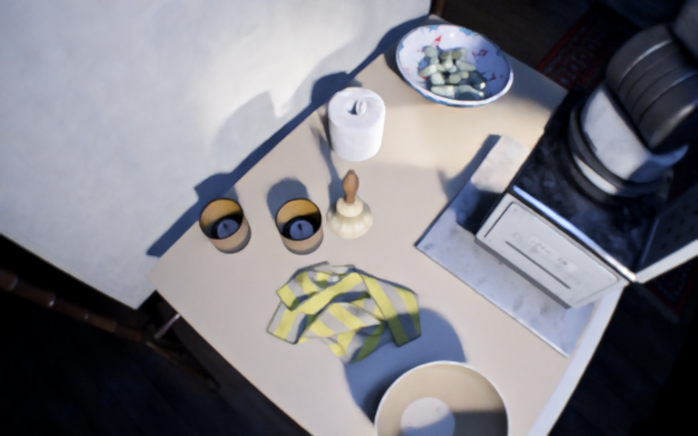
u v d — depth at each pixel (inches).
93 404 46.82
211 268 26.98
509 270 26.77
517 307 25.68
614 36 81.03
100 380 48.33
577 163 19.13
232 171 33.18
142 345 50.80
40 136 16.92
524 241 21.05
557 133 20.16
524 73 35.48
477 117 32.88
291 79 31.07
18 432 44.11
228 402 48.20
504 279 26.50
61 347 49.85
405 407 23.11
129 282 31.33
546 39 78.64
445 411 23.13
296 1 25.40
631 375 49.40
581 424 46.85
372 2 32.55
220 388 48.69
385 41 38.66
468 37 33.78
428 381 22.61
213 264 27.10
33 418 45.14
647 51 13.67
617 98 16.89
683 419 37.73
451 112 33.02
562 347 24.49
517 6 83.46
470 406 22.10
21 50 13.53
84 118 18.74
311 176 30.12
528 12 82.69
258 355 24.62
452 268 26.80
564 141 19.95
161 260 27.12
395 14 36.11
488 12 81.60
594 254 17.63
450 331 25.45
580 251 18.33
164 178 27.46
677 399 41.23
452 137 31.90
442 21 38.32
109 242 26.48
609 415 47.13
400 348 24.97
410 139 31.71
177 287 26.34
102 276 27.93
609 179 17.57
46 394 46.76
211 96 25.76
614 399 48.06
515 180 18.87
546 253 20.39
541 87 34.80
